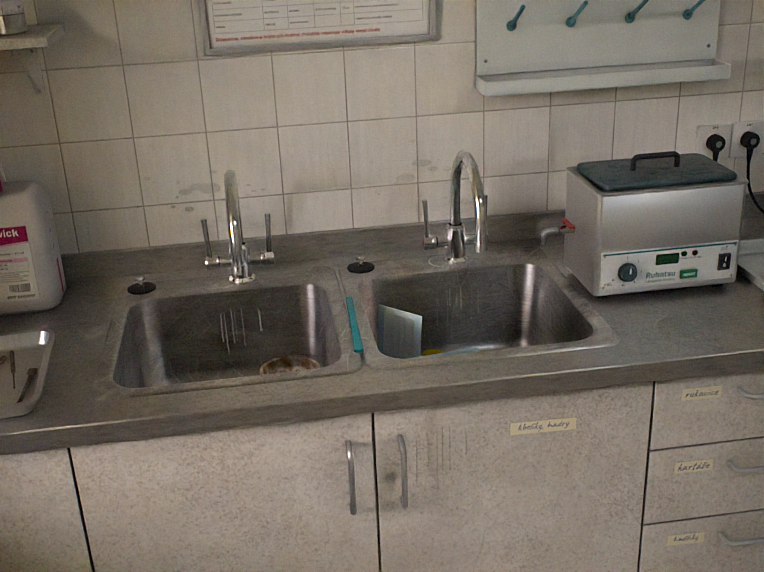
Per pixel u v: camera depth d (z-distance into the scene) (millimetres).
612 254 1772
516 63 1993
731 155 2156
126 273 2039
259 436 1561
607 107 2076
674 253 1791
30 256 1835
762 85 2110
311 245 2077
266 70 1935
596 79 1957
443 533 1696
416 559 1710
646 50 2024
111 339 1748
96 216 2001
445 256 2039
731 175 1761
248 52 1904
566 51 1999
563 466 1678
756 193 2194
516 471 1667
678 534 1780
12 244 1819
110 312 1869
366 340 1700
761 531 1808
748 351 1610
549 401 1620
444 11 1942
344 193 2063
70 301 1928
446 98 2014
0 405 1483
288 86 1954
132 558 1618
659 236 1776
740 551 1820
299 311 1977
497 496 1682
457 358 1620
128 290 1948
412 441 1610
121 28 1862
